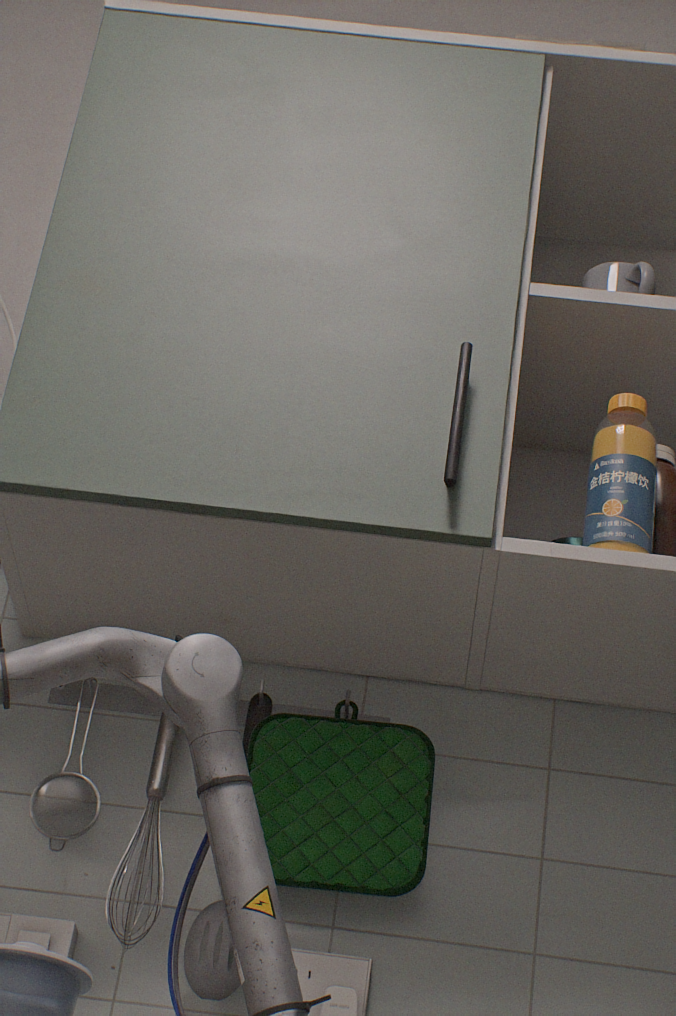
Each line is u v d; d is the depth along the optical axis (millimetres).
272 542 1940
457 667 2115
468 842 2065
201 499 1902
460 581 1958
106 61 2193
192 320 2013
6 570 2057
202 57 2199
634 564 1893
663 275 2442
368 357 1992
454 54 2206
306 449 1934
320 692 2152
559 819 2080
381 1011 1973
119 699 2141
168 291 2031
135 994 1978
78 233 2069
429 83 2184
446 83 2184
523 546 1901
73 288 2031
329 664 2147
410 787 2046
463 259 2058
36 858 2050
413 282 2042
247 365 1985
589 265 2449
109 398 1962
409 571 1954
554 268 2446
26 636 2183
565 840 2068
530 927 2019
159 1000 1976
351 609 2035
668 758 2118
